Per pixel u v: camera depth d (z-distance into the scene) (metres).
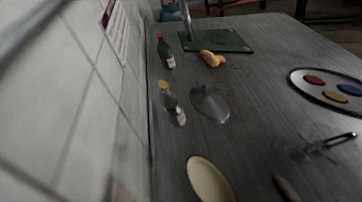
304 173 0.278
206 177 0.307
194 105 0.442
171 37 0.732
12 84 0.121
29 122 0.125
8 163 0.105
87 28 0.253
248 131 0.354
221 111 0.395
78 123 0.176
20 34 0.104
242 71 0.466
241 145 0.341
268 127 0.345
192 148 0.374
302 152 0.290
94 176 0.177
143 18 0.860
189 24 0.603
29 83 0.134
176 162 0.366
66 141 0.154
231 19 0.655
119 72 0.329
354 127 0.294
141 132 0.355
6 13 0.132
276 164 0.300
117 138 0.248
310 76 0.379
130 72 0.397
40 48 0.155
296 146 0.306
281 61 0.441
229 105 0.411
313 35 0.459
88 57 0.232
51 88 0.154
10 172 0.104
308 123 0.324
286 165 0.293
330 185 0.258
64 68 0.179
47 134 0.137
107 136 0.223
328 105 0.332
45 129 0.136
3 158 0.103
